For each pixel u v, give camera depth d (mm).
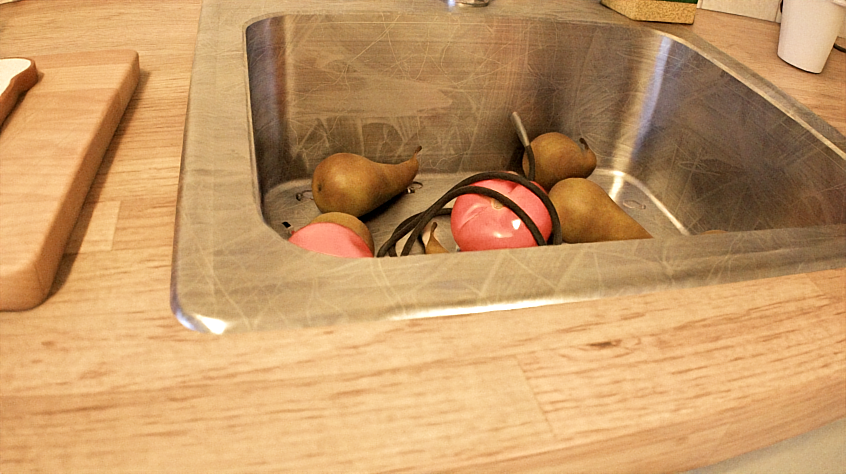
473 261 290
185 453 196
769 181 544
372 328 253
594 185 593
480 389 232
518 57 654
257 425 209
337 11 587
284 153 641
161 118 382
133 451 193
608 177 742
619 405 231
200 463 194
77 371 216
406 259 286
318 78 615
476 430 217
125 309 246
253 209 307
